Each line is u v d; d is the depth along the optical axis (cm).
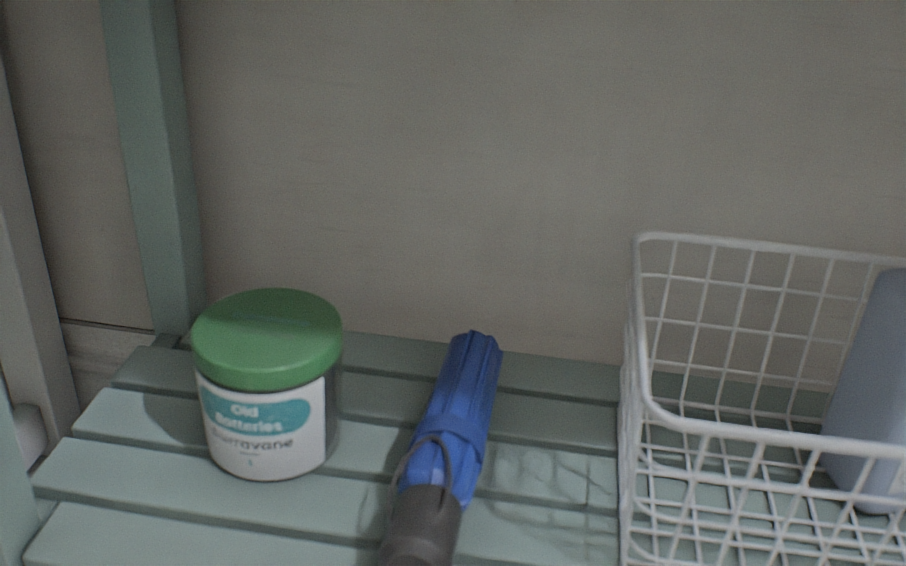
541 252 72.7
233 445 56.3
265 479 57.5
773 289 62.3
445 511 50.9
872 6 59.0
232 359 53.4
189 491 56.9
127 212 76.7
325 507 56.4
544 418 65.4
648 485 59.9
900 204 66.0
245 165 72.5
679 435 64.7
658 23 61.7
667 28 61.8
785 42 61.1
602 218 70.2
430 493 51.6
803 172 65.8
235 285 79.1
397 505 52.1
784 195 67.0
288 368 53.1
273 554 52.8
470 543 54.5
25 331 77.1
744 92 63.3
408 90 67.0
